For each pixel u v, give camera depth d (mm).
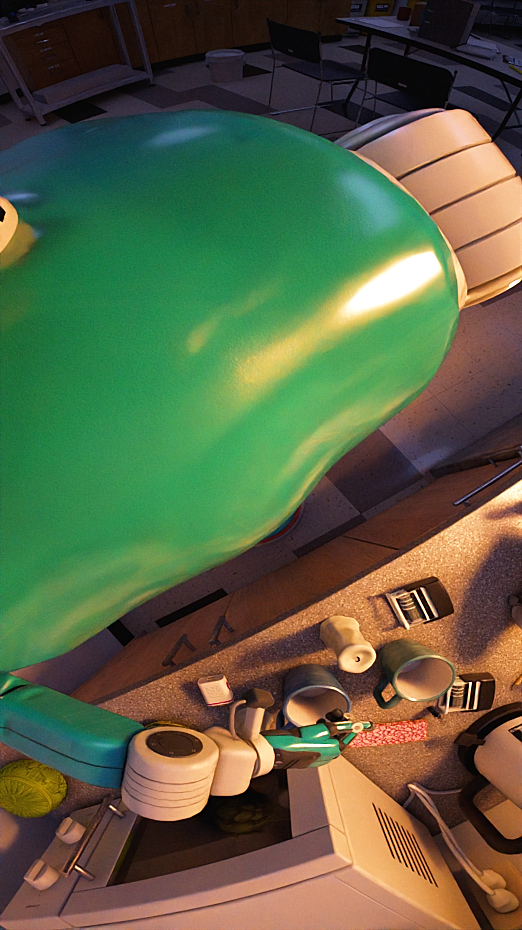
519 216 96
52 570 57
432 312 68
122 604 83
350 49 2196
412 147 83
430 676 455
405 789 462
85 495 51
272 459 67
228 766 208
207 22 1715
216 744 221
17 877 327
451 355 1547
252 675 503
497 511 538
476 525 535
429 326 71
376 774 469
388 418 104
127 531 58
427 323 70
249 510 73
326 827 262
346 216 52
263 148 50
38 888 251
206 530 69
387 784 465
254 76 2046
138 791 177
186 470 56
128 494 53
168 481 55
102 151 52
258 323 52
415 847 330
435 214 97
